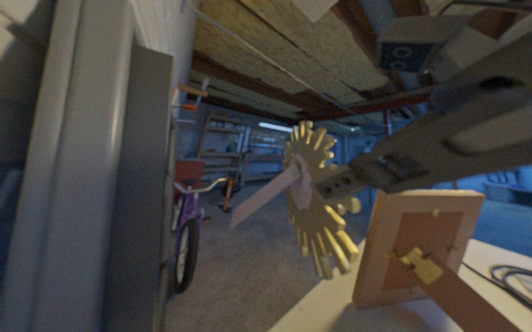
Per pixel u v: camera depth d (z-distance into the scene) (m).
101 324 0.124
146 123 0.158
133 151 0.149
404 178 0.059
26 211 0.096
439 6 0.838
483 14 1.023
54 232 0.102
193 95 2.661
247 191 2.398
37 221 0.099
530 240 1.368
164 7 0.364
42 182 0.101
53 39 0.111
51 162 0.105
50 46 0.111
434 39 0.082
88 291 0.109
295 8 0.894
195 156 2.591
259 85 2.293
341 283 0.207
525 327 0.165
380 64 0.125
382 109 2.326
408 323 0.162
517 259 0.285
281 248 1.039
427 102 1.883
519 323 0.169
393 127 3.479
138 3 0.248
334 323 0.158
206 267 0.835
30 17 0.109
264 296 0.689
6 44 0.101
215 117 2.571
